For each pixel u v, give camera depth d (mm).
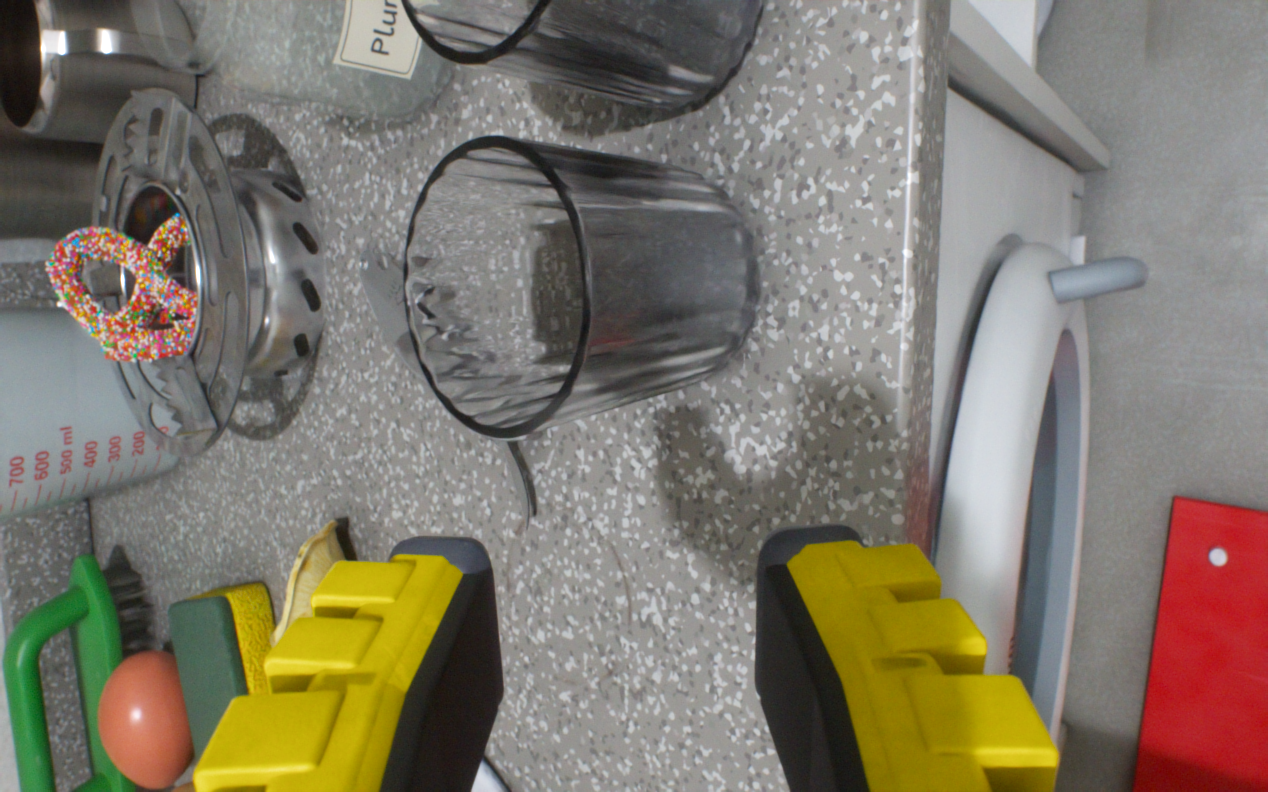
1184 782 992
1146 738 1010
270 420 454
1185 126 924
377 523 409
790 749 95
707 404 291
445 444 373
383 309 369
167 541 545
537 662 356
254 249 389
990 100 531
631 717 329
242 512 484
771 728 103
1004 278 551
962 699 77
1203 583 957
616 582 325
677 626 310
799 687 89
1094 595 1038
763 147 267
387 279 364
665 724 319
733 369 283
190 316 397
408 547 105
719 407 288
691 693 310
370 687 83
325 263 409
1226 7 890
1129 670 1025
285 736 76
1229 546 937
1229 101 899
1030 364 505
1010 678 80
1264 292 902
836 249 257
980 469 479
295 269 397
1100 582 1032
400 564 101
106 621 540
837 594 93
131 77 426
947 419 542
